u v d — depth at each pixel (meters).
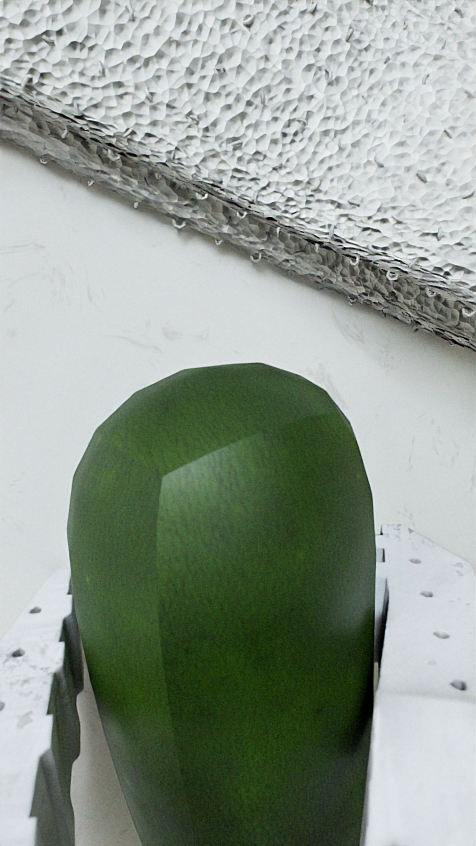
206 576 0.067
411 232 0.110
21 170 0.105
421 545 0.107
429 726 0.056
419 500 0.147
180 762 0.076
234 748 0.075
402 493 0.145
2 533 0.108
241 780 0.077
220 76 0.100
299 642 0.072
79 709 0.116
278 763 0.078
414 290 0.133
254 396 0.073
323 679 0.077
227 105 0.102
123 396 0.115
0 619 0.109
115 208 0.112
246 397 0.072
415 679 0.074
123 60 0.094
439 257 0.110
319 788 0.083
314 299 0.131
